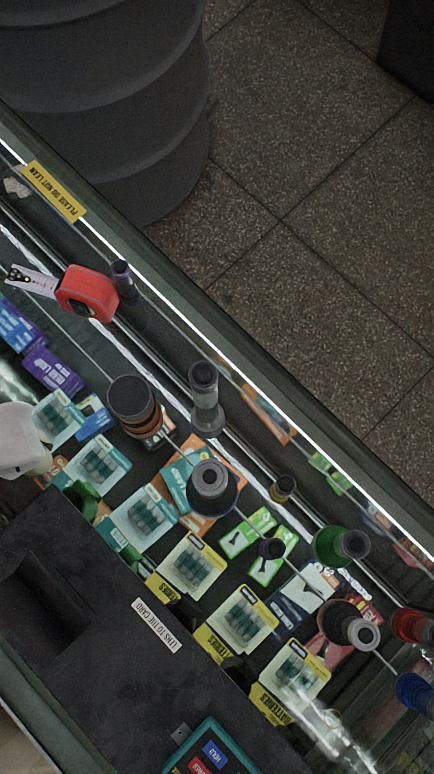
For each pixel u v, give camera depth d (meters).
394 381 1.782
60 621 0.636
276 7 2.099
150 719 0.702
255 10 2.098
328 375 1.791
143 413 0.686
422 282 1.852
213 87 2.030
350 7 2.092
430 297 1.840
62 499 0.763
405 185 1.930
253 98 2.016
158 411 0.764
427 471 1.720
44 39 1.202
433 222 1.898
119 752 0.695
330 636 0.699
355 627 0.597
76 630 0.626
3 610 0.620
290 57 2.050
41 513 0.759
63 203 0.876
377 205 1.915
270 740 0.694
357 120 1.988
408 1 1.768
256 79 2.033
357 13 2.086
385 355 1.801
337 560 0.706
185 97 1.575
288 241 1.894
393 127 1.979
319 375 1.792
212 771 0.663
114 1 1.155
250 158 1.964
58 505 0.761
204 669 0.713
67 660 0.719
